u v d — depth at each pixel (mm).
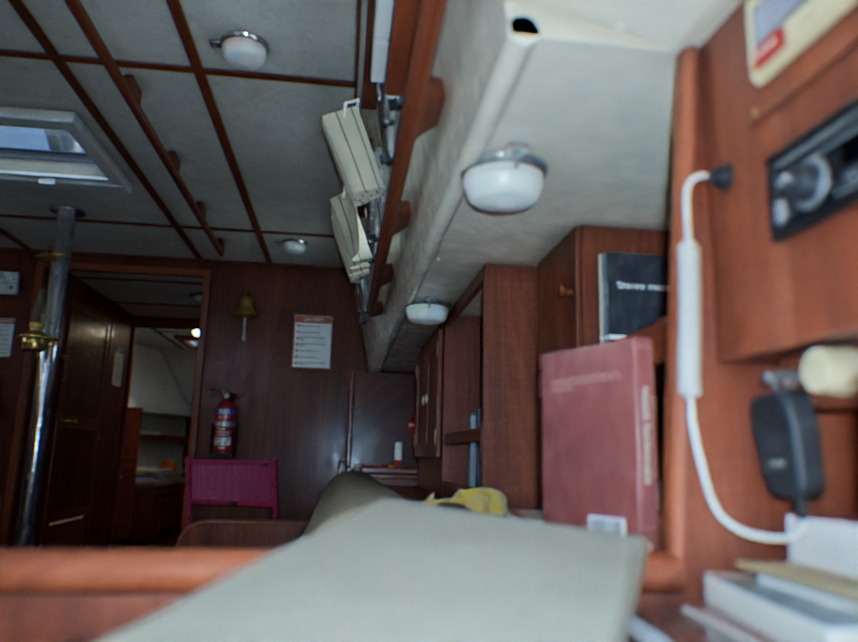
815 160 512
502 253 1445
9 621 533
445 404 2032
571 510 809
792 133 555
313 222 3335
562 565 480
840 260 493
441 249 1427
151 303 5239
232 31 1836
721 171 642
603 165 1004
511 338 1490
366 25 1477
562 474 831
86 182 2814
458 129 981
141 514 6556
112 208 3206
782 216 542
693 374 605
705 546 617
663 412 1693
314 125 2354
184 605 389
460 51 906
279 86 2109
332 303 4073
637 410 732
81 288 4601
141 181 2859
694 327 611
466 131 937
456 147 1009
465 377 2055
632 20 693
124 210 3229
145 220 3363
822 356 516
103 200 3106
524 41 700
